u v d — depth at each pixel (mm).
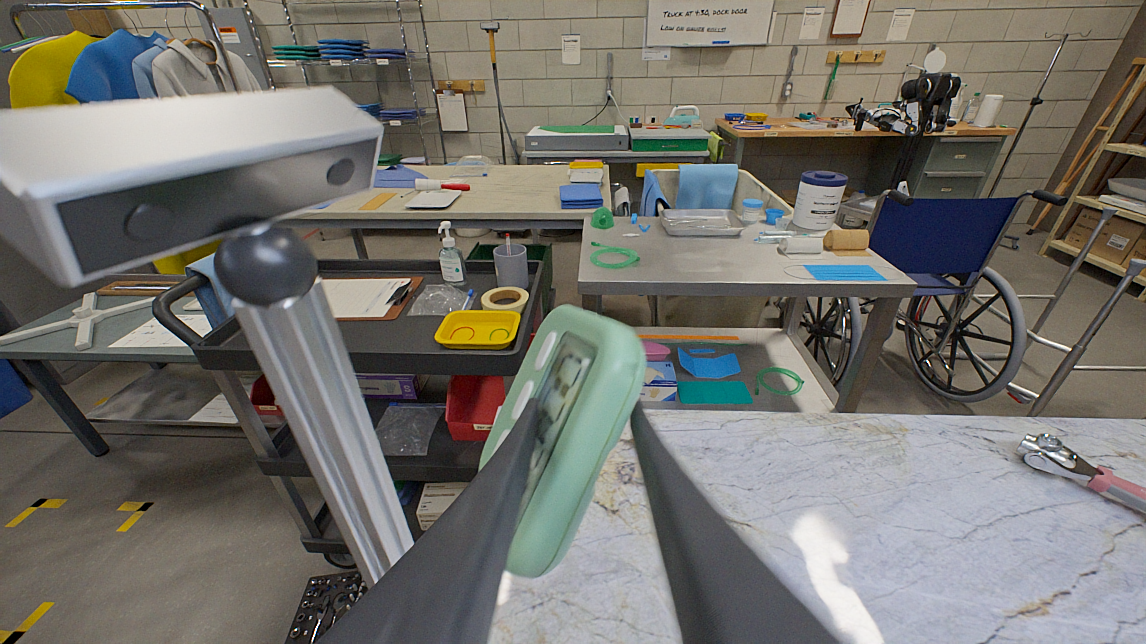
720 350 1627
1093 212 2994
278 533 1449
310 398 158
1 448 1789
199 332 1493
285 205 135
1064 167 3564
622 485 537
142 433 1849
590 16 3258
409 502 1342
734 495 522
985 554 457
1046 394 1625
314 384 154
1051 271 3046
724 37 3274
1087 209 3029
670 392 1374
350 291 1149
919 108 2414
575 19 3272
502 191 1876
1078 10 3096
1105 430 602
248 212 126
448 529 77
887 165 3402
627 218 1543
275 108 131
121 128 101
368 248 3609
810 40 3265
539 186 1938
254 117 124
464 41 3380
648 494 107
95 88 1568
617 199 1968
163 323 867
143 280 1802
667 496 88
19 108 1591
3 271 1899
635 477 547
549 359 169
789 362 1558
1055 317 2529
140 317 1588
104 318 1585
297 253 138
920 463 559
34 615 1245
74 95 1518
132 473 1670
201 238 118
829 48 3285
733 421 627
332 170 141
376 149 154
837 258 1219
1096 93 3340
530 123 3659
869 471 549
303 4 3310
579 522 130
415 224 1712
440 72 3498
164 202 104
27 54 1554
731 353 1557
